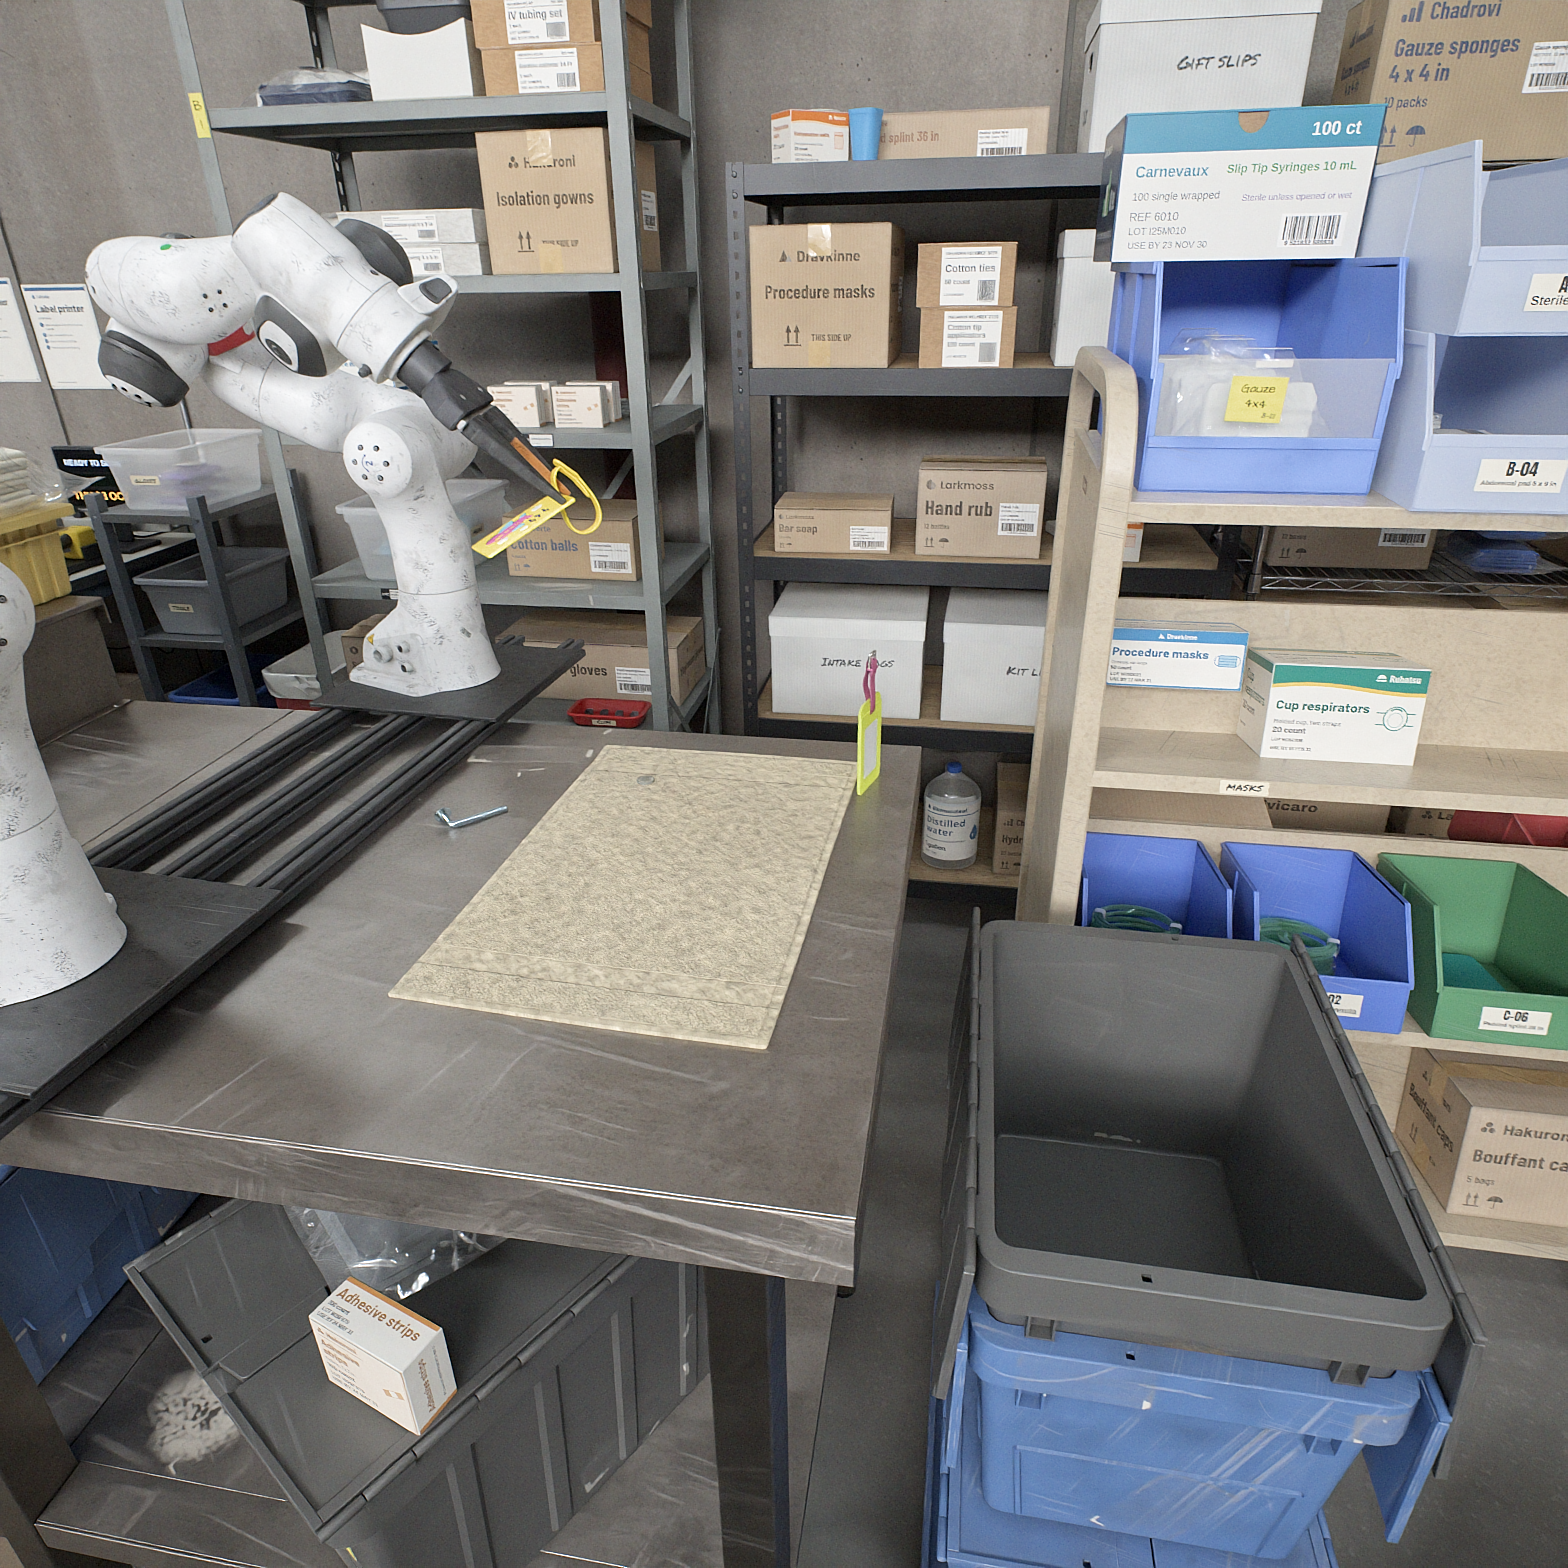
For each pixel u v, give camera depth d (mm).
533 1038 885
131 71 2839
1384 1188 942
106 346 1275
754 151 2662
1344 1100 1047
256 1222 1078
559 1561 1120
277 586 3254
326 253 985
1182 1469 994
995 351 2218
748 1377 816
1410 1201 929
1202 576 2330
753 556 2488
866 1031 887
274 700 3270
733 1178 745
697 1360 1263
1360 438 1212
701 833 1194
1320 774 1387
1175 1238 1278
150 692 3112
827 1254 729
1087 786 1397
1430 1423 869
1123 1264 875
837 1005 918
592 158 2004
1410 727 1424
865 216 2683
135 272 1149
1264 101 1964
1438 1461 872
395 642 1518
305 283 987
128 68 2837
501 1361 933
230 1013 921
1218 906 1555
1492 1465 1574
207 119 2081
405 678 1538
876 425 2906
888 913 1048
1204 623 1545
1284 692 1440
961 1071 1163
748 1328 789
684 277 2404
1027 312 2716
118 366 1281
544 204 2055
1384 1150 986
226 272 1163
